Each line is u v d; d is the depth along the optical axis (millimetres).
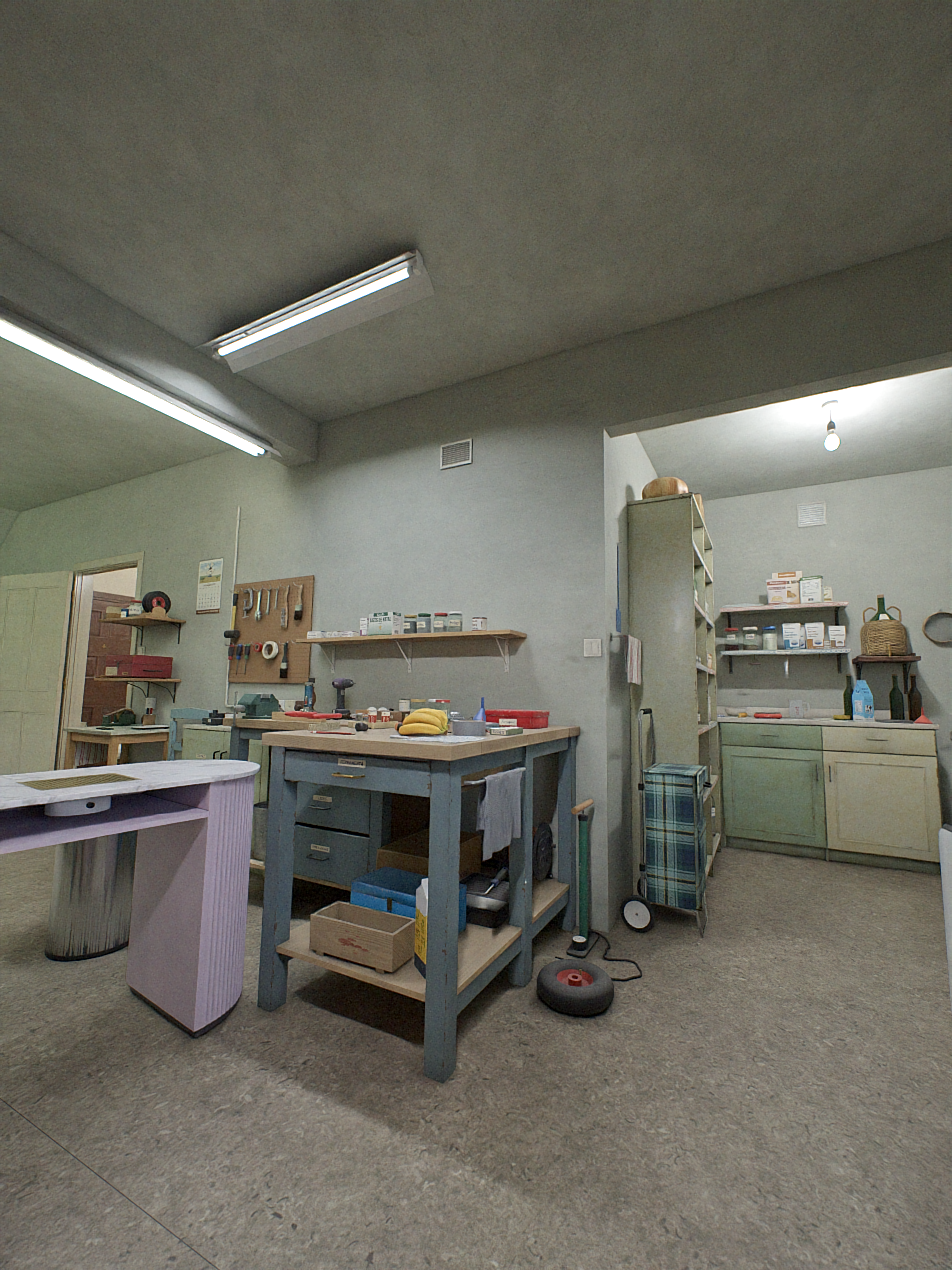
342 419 3407
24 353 2809
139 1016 1690
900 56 1452
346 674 3177
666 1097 1383
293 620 3397
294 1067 1472
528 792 1979
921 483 3705
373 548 3178
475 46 1444
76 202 1928
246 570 3689
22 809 1618
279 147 1721
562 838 2396
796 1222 1059
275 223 2002
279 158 1757
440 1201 1091
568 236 2039
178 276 2267
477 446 2909
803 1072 1483
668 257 2130
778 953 2170
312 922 1716
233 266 2209
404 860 2094
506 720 2286
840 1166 1187
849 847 3344
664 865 2337
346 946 1651
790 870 3214
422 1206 1080
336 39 1433
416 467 3090
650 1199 1103
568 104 1583
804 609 3874
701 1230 1040
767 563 4100
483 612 2787
